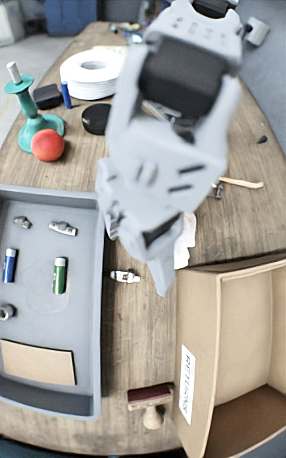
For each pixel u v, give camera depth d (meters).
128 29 0.612
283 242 0.261
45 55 2.015
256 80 0.491
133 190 0.102
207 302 0.128
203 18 0.081
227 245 0.247
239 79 0.548
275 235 0.266
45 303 0.170
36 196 0.202
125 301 0.193
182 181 0.084
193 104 0.065
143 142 0.077
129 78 0.063
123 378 0.137
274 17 0.320
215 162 0.073
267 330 0.177
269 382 0.117
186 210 0.095
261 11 0.366
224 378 0.137
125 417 0.099
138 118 0.079
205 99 0.060
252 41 0.426
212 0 0.095
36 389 0.097
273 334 0.168
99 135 0.308
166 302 0.199
